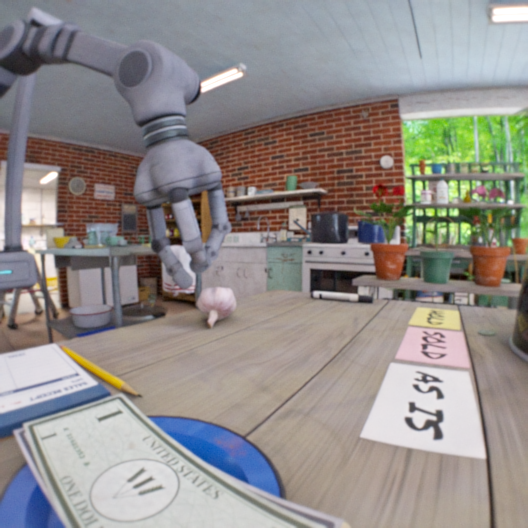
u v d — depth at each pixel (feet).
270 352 1.004
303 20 5.413
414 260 7.301
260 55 6.937
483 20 4.254
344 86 8.535
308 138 10.683
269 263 9.791
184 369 0.847
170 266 1.357
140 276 16.228
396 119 8.804
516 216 6.869
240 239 12.697
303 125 10.725
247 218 12.547
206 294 1.344
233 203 12.901
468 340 1.018
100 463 0.354
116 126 11.209
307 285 8.492
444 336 1.084
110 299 12.483
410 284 2.902
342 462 0.446
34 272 1.804
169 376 0.793
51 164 11.300
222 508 0.295
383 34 5.619
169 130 1.071
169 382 0.756
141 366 0.851
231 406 0.647
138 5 4.543
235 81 8.378
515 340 0.850
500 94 6.784
